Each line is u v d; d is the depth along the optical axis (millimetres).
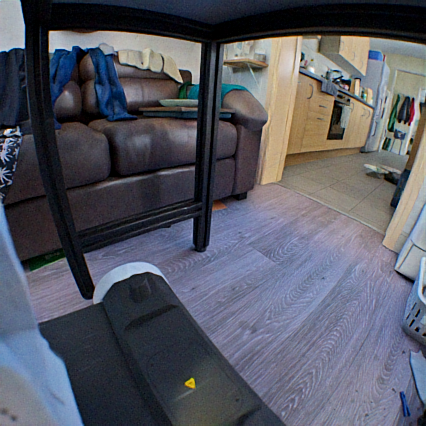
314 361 487
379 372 429
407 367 420
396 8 181
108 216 794
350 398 384
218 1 329
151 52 1047
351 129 2715
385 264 838
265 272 792
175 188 938
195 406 259
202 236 832
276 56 1135
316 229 1077
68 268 729
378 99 3004
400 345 489
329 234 1041
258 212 1197
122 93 968
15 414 84
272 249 916
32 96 325
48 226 655
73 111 908
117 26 358
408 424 282
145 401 273
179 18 420
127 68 996
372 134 3386
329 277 772
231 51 1387
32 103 331
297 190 1533
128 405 263
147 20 391
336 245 959
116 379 298
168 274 757
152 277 459
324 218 1188
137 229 644
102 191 741
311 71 1652
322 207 1315
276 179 1647
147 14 375
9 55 634
